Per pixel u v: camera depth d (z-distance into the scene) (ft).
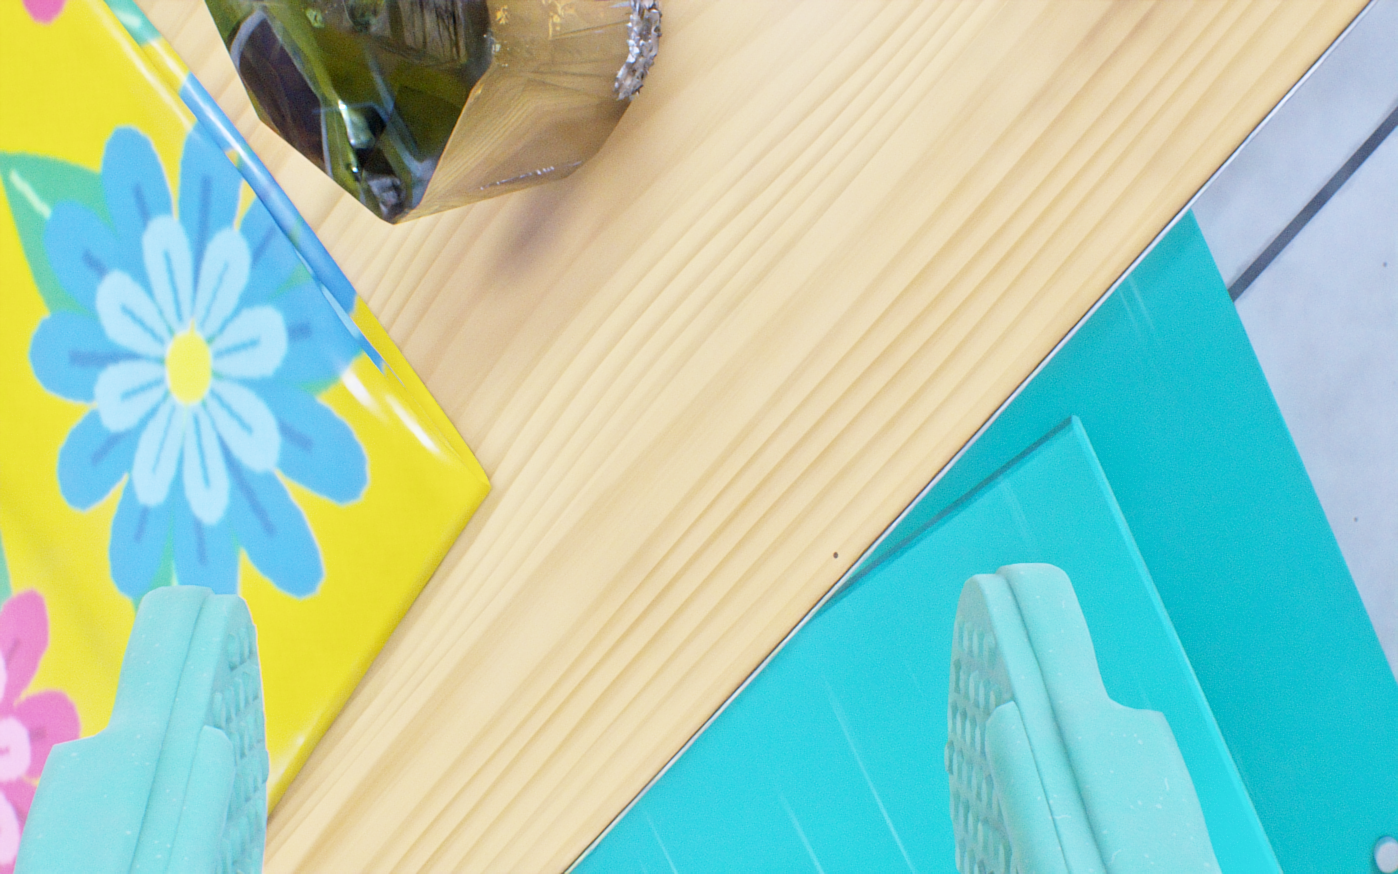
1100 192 1.427
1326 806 3.930
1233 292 3.806
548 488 1.577
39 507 1.677
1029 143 1.432
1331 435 3.817
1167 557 3.902
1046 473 1.863
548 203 1.527
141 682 0.539
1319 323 3.778
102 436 1.645
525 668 1.615
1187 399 3.828
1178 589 3.910
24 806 1.700
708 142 1.488
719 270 1.507
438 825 1.665
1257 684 3.912
